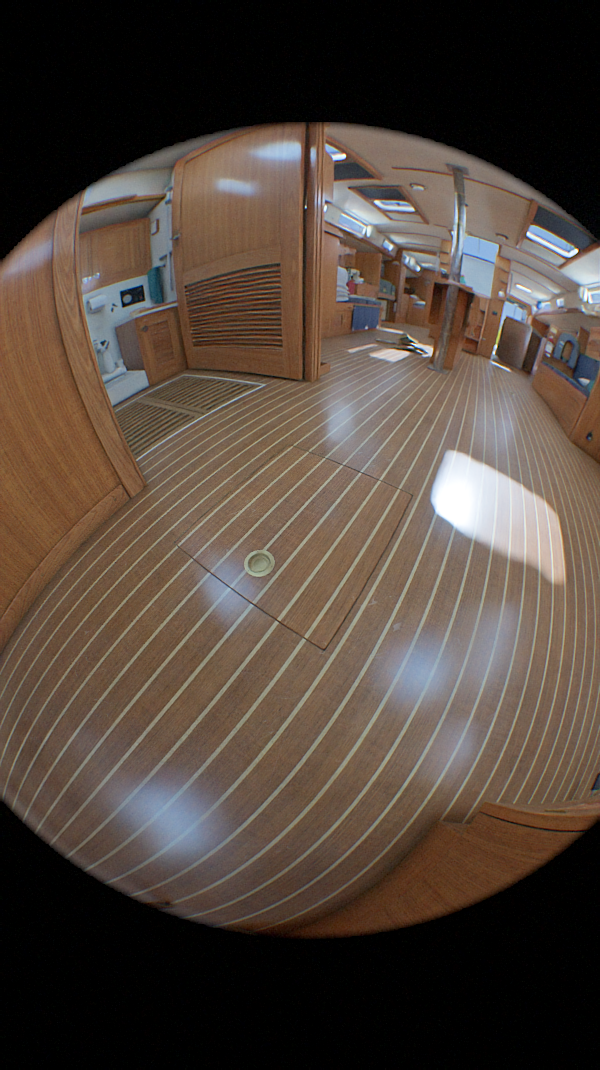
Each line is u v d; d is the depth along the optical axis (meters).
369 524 0.569
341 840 0.177
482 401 1.189
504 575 0.480
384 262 2.917
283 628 0.422
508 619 0.413
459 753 0.263
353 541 0.540
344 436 0.798
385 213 1.193
